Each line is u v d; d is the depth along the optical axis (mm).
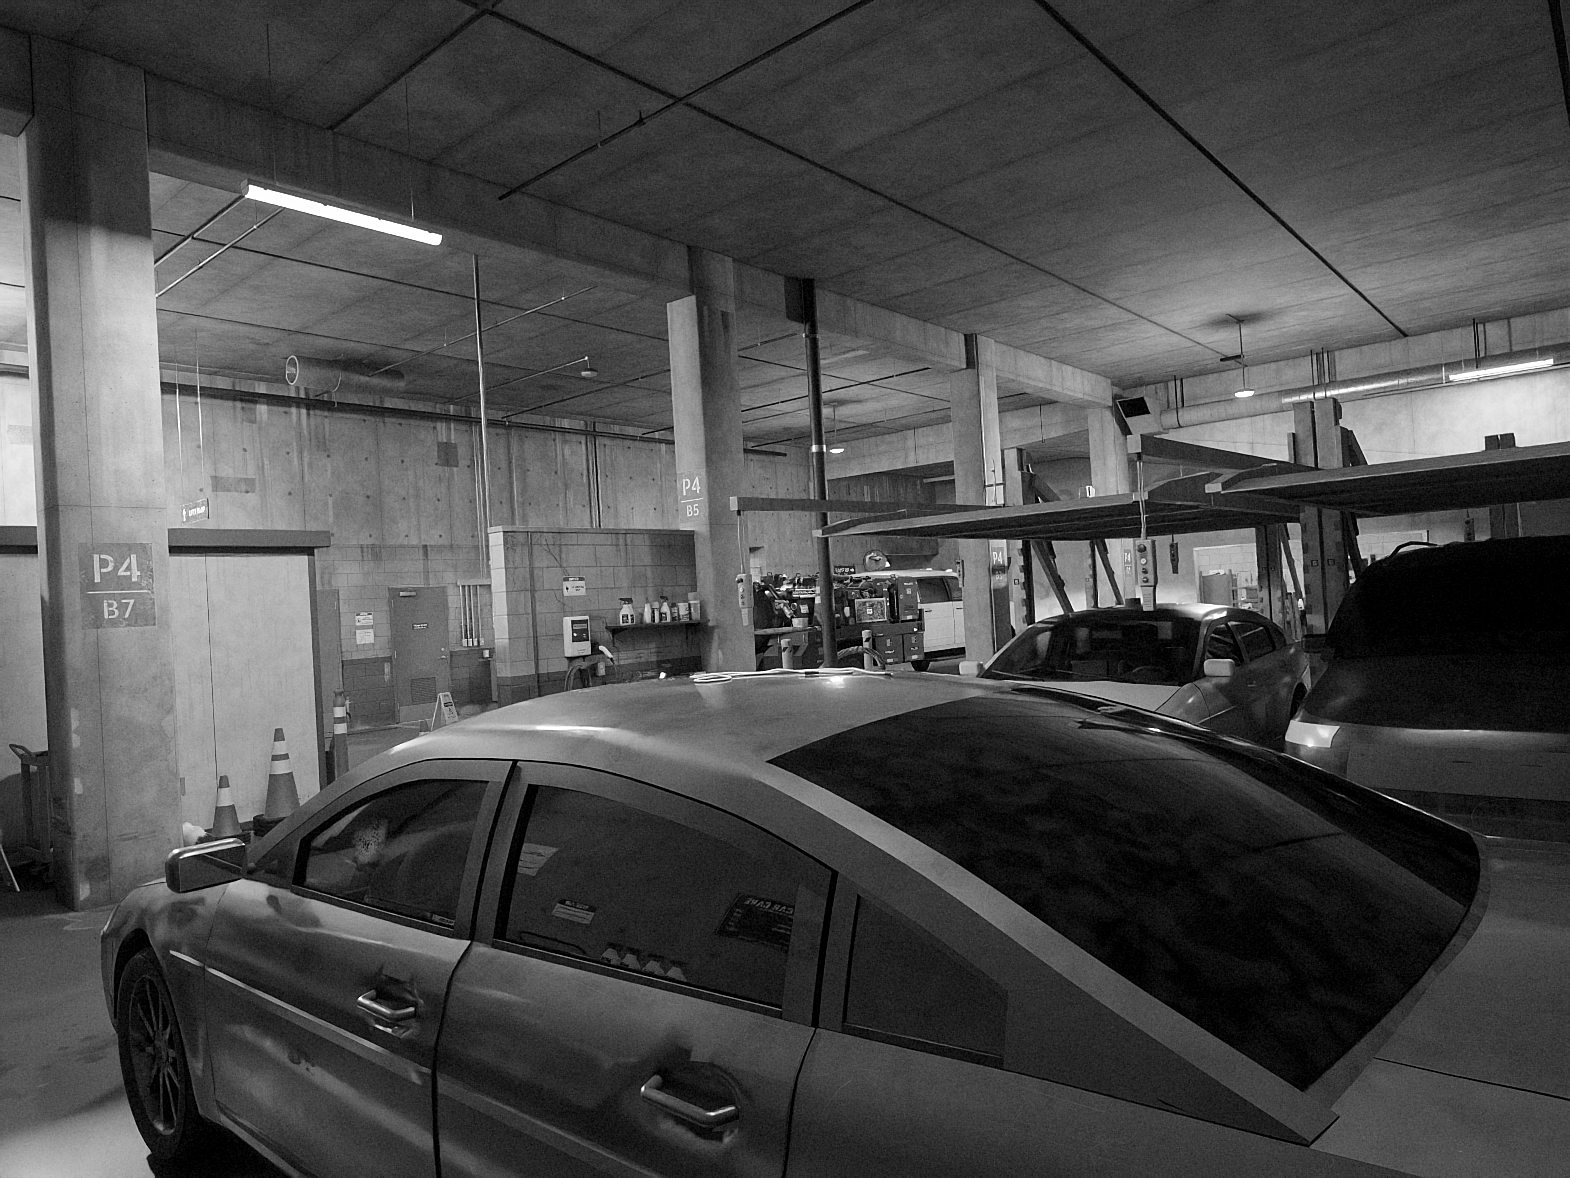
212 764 7926
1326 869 2161
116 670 6182
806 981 1484
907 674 2562
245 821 8089
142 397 6368
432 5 5984
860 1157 1320
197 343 12639
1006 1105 1233
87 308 6166
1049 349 15625
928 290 12209
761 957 2603
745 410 17842
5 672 6959
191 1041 2812
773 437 22465
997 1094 1248
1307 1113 1092
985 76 7198
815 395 11479
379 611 15924
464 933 2057
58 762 6112
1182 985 1534
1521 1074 1124
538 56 6600
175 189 8239
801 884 1543
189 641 7847
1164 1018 1203
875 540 26349
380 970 2162
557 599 8997
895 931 1719
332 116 7215
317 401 14852
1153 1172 1110
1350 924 1819
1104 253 11224
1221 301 13471
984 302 12859
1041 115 7845
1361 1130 1068
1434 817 2211
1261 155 8824
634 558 9710
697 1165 1484
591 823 3396
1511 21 6863
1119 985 1247
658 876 2182
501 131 7588
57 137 6094
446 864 2978
